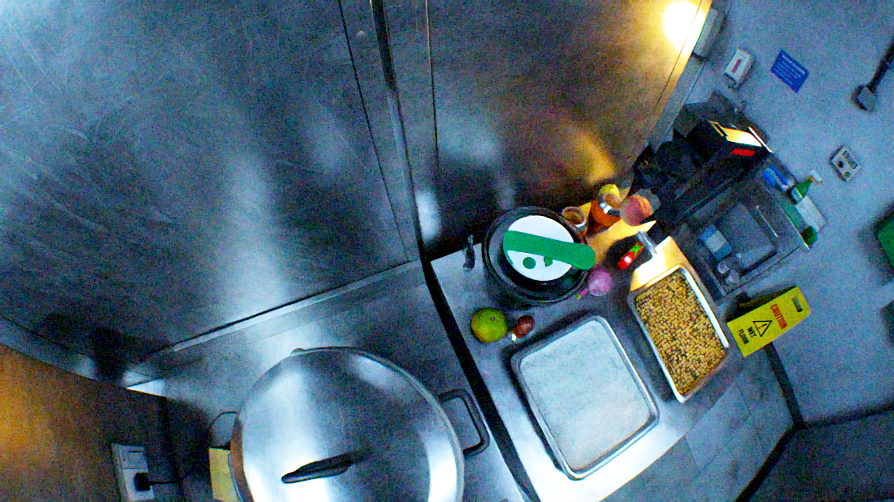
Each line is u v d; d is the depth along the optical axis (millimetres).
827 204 715
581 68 444
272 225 407
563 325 649
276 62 228
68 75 88
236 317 567
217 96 222
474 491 481
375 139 365
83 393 263
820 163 703
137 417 403
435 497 292
